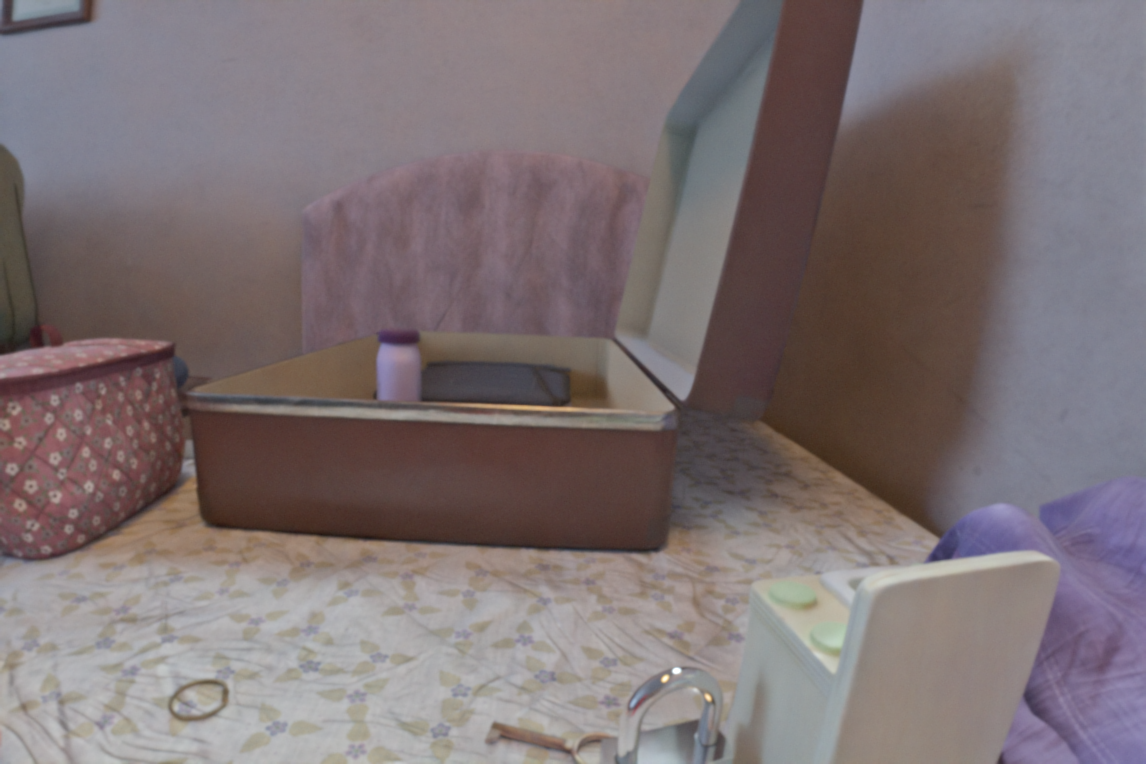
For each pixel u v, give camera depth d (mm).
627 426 438
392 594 379
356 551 435
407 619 355
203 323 1192
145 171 1116
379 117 1135
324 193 1158
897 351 672
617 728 268
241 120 1113
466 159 1101
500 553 451
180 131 1106
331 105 1122
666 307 923
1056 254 428
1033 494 451
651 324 1029
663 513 459
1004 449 490
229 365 1215
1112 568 283
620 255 1158
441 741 254
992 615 166
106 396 410
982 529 302
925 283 616
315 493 443
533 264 1144
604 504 451
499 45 1122
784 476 680
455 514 449
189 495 514
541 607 377
